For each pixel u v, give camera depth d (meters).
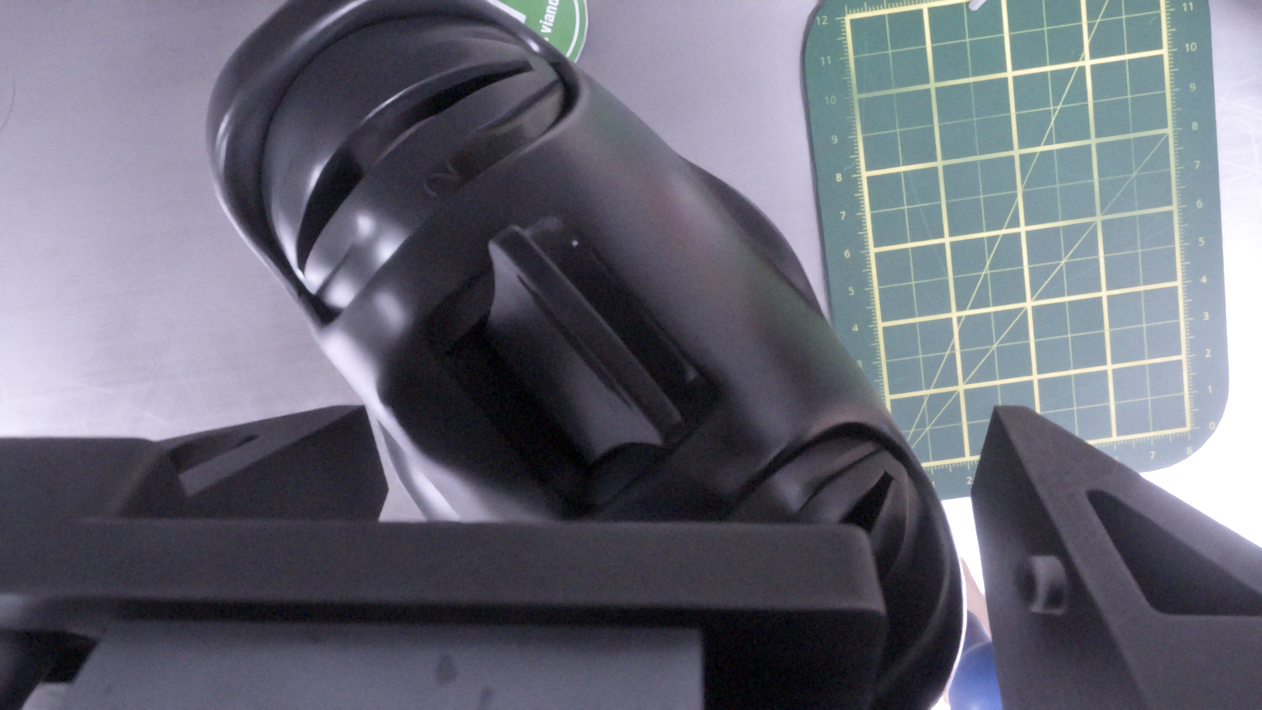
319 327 0.124
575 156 0.108
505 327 0.098
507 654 0.055
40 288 0.296
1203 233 0.288
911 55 0.281
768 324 0.113
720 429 0.100
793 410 0.105
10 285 0.296
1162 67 0.281
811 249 0.292
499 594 0.056
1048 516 0.095
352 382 0.119
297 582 0.057
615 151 0.115
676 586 0.056
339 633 0.057
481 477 0.107
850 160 0.286
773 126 0.287
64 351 0.299
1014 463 0.105
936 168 0.286
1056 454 0.103
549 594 0.056
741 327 0.108
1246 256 0.291
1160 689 0.076
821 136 0.285
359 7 0.107
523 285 0.086
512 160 0.104
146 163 0.290
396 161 0.107
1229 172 0.288
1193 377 0.294
